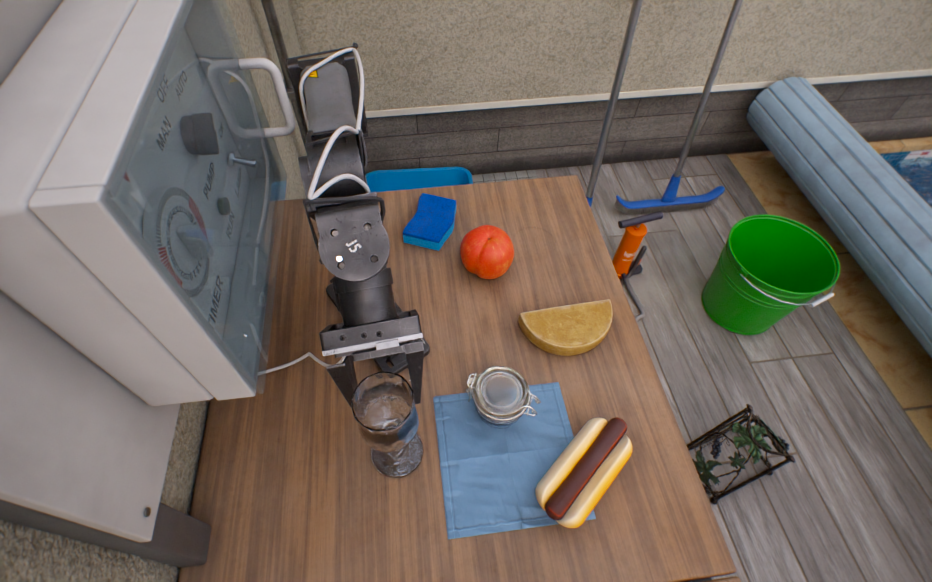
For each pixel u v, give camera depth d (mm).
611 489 597
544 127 2020
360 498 591
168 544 477
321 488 598
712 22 1712
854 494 1392
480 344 715
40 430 320
